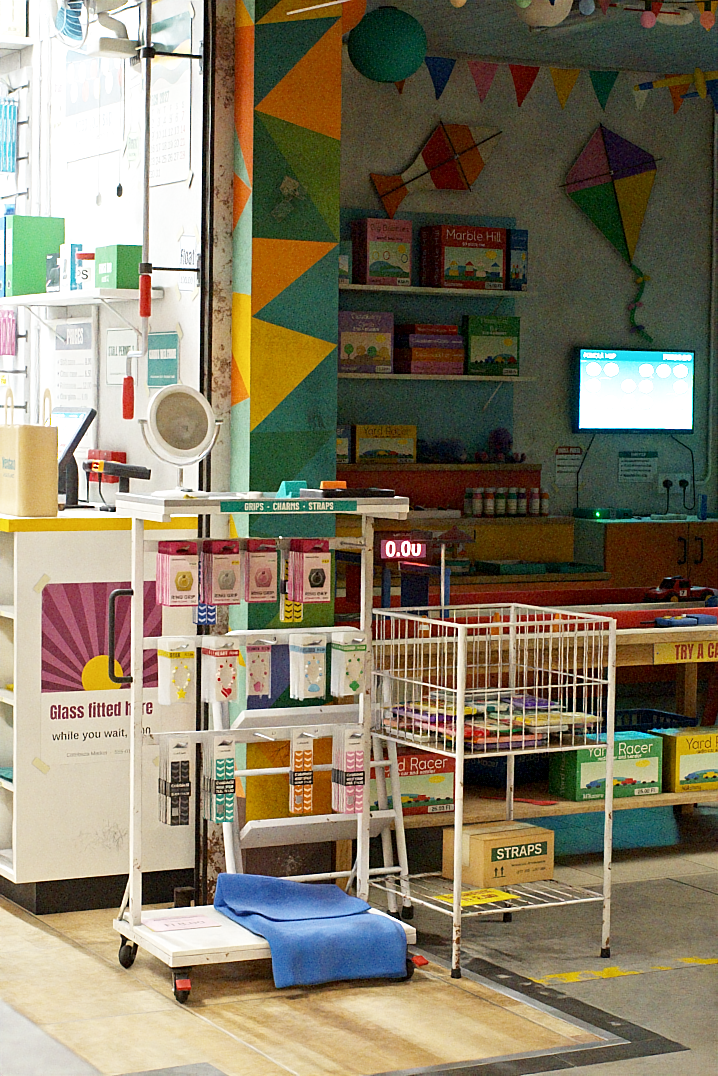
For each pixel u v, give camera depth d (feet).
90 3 18.509
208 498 15.470
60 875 17.341
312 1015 14.589
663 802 19.384
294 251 17.003
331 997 15.036
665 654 19.165
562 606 20.226
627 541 30.234
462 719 15.477
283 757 17.213
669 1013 14.739
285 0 16.844
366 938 15.292
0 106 20.971
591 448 31.456
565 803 19.119
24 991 15.063
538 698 16.705
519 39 28.903
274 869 17.233
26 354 21.089
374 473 28.984
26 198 20.997
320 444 17.201
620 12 25.627
